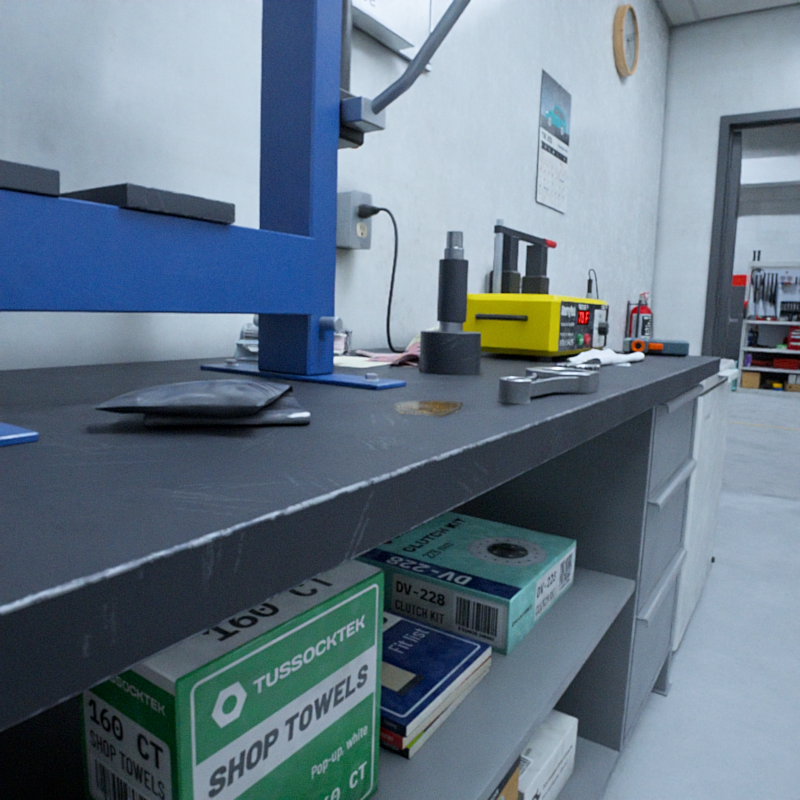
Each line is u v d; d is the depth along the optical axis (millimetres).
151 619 225
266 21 750
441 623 949
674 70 3615
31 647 189
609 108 2769
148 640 224
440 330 925
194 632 242
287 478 331
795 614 2119
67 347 857
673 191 3684
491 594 900
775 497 3556
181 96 966
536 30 2042
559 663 878
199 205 587
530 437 518
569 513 1225
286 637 492
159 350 981
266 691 478
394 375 868
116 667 214
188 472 336
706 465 1911
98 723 472
